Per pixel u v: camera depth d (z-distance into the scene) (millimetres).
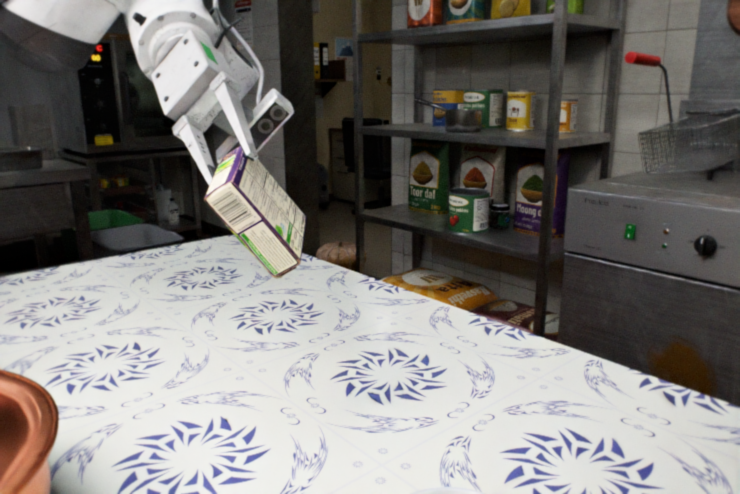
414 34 2210
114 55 3770
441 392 614
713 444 520
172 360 692
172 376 654
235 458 508
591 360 681
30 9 571
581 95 2185
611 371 655
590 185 1493
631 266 1399
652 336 1381
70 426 558
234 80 523
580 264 1490
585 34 2133
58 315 834
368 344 730
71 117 3893
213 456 511
